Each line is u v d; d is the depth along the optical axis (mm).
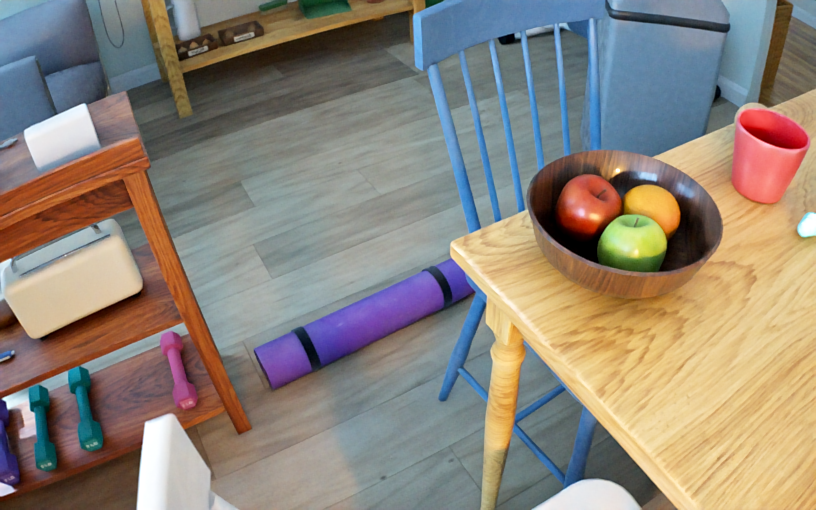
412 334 1563
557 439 1312
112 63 2676
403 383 1451
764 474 446
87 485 1248
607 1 1621
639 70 1680
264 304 1666
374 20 3188
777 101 2447
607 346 566
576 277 576
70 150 842
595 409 535
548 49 2827
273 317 1629
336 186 2056
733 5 2196
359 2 2820
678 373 536
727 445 473
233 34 2551
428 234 1849
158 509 309
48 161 828
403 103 2465
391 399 1419
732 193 734
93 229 1011
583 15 1011
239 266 1786
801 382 511
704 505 435
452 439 1330
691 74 1656
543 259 660
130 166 843
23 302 959
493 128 2287
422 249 1801
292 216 1948
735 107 2391
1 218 769
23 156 892
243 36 2528
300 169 2146
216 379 1213
